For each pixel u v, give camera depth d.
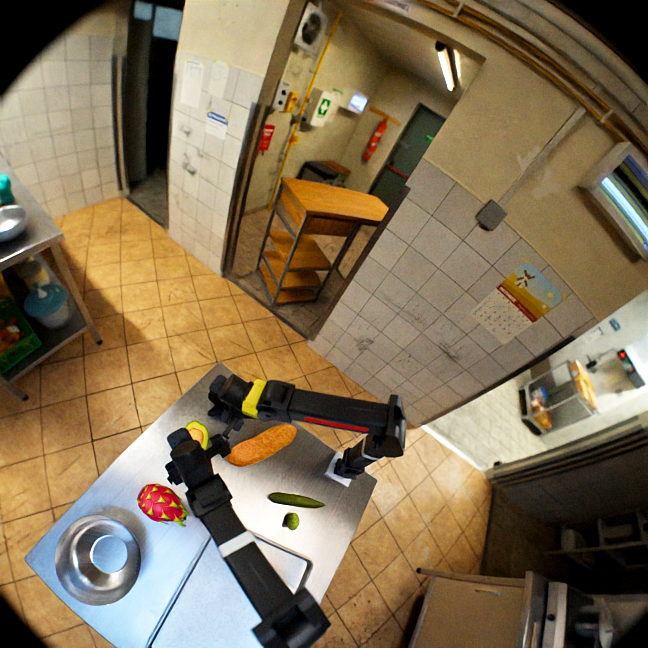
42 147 1.197
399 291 1.463
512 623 0.698
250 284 2.279
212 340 1.806
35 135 1.088
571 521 1.861
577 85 0.498
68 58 0.892
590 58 0.415
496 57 0.588
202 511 0.337
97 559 0.383
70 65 0.942
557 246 0.903
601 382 2.471
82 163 1.599
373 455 0.549
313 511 0.681
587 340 2.983
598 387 2.480
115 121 1.574
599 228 0.759
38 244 0.690
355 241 3.606
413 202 1.122
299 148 2.739
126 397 1.320
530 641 0.582
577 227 0.811
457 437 2.283
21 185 0.766
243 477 0.660
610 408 2.168
